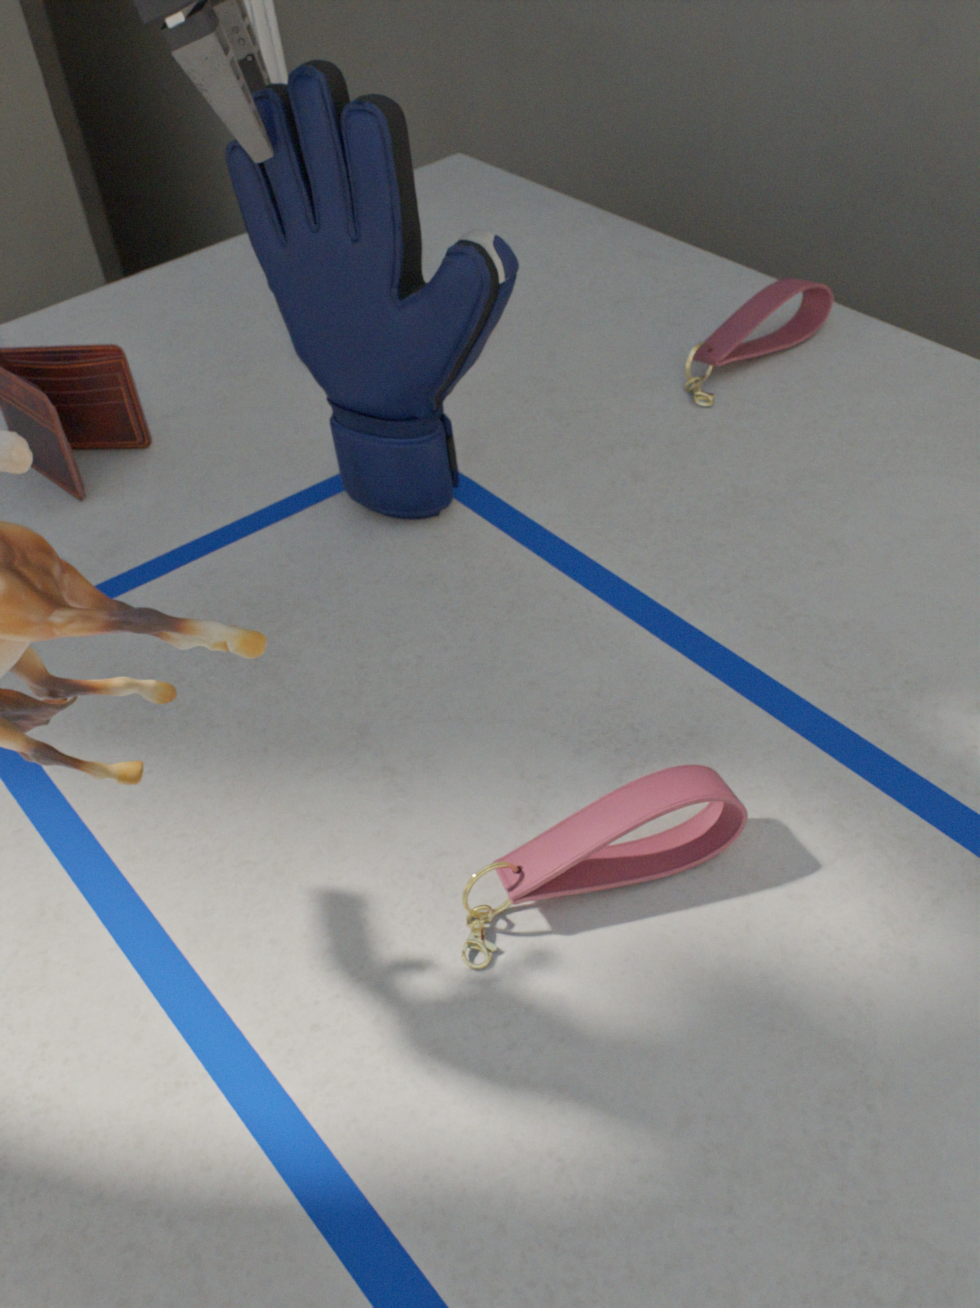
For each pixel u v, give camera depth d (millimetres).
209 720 806
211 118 2315
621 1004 624
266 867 713
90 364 1007
